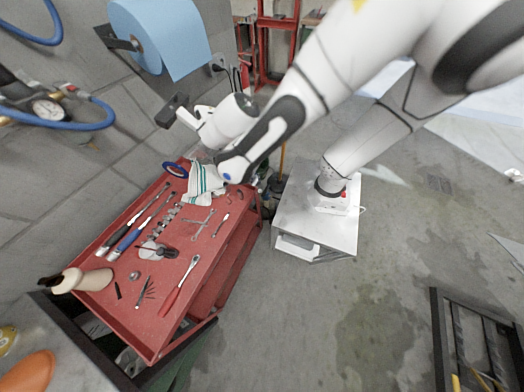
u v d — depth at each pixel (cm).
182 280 52.2
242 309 112.4
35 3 34.4
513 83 275.3
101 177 57.1
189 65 51.4
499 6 13.3
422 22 15.7
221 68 78.3
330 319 108.5
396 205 153.9
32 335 43.3
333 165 42.5
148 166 71.8
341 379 93.5
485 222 142.9
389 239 136.6
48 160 44.2
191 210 67.7
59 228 51.7
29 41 35.3
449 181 167.9
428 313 109.1
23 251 46.3
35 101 32.5
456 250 130.7
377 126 34.1
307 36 202.3
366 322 107.1
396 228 141.6
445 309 110.1
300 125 23.8
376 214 149.2
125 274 54.9
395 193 161.1
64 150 46.2
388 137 34.4
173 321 47.7
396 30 15.9
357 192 78.7
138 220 65.7
